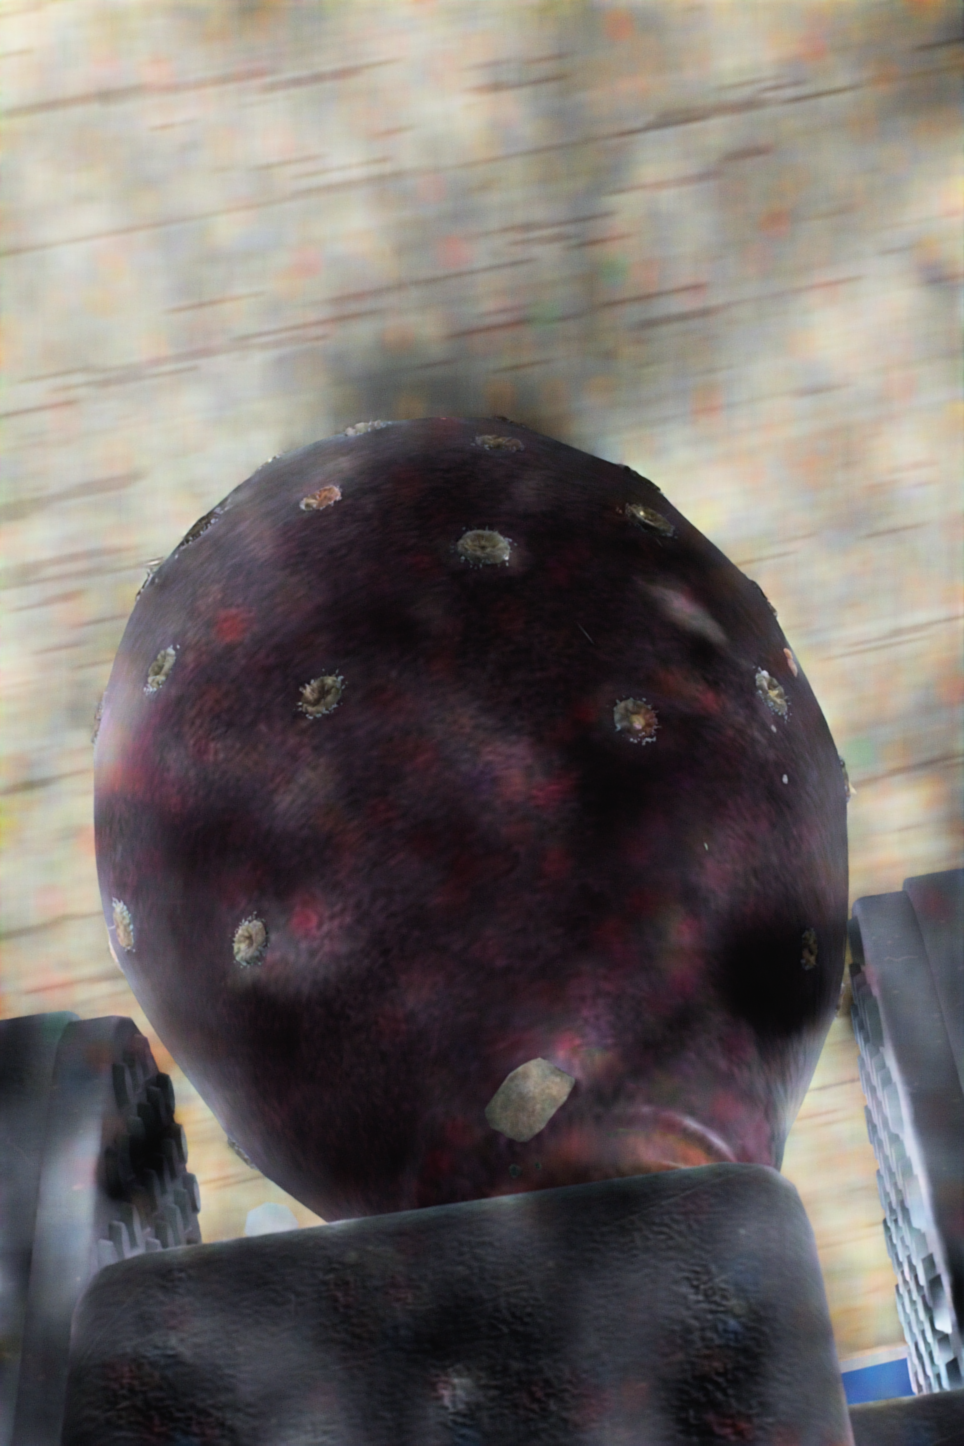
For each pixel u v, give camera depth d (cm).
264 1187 30.2
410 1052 20.7
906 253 27.2
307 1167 21.8
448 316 26.6
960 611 28.9
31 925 28.4
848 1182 31.6
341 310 26.4
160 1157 22.3
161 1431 14.1
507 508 23.2
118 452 26.6
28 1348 19.1
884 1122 21.3
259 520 23.9
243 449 26.8
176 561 24.4
